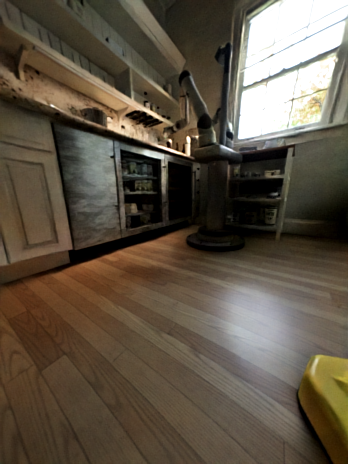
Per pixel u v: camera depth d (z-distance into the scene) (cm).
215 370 44.9
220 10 192.9
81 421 36.3
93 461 31.5
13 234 84.7
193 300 74.0
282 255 125.3
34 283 90.6
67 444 33.6
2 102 79.0
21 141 83.6
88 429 35.2
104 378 43.5
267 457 31.8
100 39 139.2
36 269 102.1
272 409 37.7
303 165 175.2
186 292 80.1
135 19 162.9
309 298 74.7
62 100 142.7
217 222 148.0
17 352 51.9
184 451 32.1
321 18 154.3
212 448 32.4
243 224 180.8
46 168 91.9
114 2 152.8
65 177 99.8
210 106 215.9
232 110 201.8
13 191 83.3
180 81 124.6
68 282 90.7
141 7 162.4
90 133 111.5
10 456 32.9
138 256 127.4
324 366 38.1
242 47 189.9
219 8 193.2
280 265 108.2
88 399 39.6
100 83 141.9
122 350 50.8
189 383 42.0
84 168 108.0
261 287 83.3
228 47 122.0
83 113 123.2
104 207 123.2
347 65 149.2
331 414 31.0
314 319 62.7
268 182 195.7
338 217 168.4
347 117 153.8
